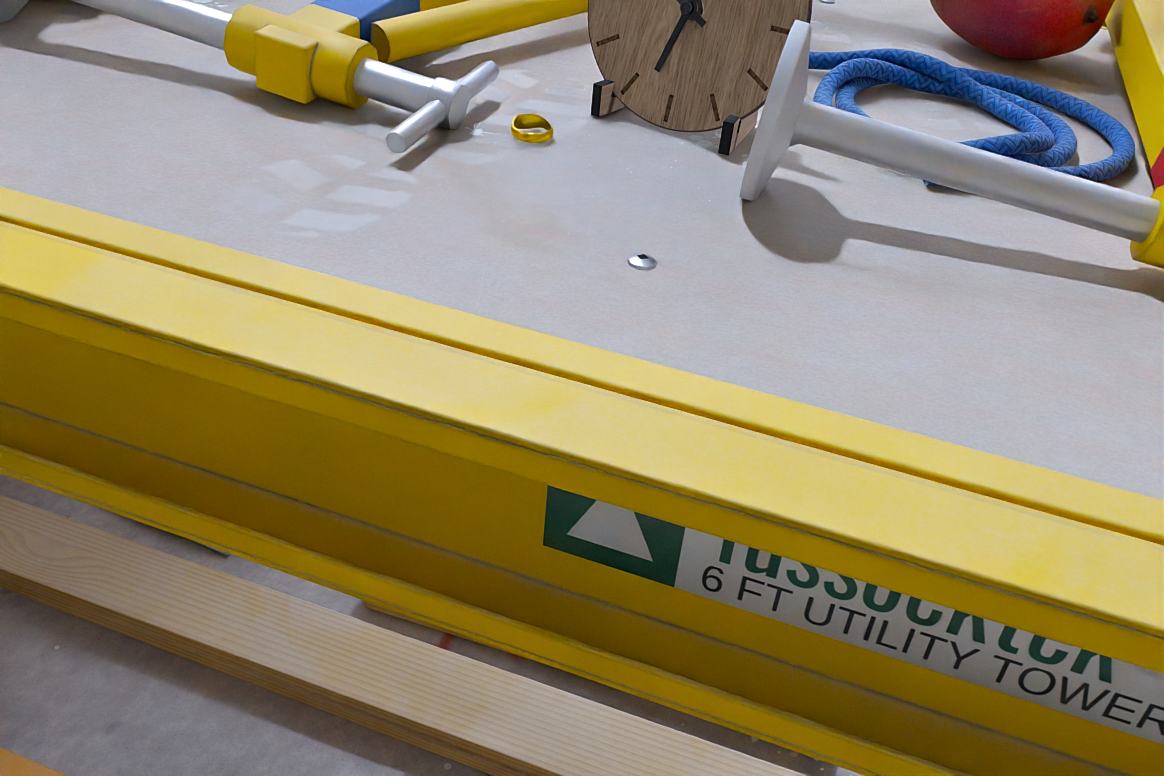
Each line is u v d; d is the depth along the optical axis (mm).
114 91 516
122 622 1171
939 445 329
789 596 354
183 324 347
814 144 450
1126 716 331
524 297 385
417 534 404
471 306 376
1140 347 394
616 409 329
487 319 368
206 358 342
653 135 531
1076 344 392
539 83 582
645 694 355
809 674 368
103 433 439
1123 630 274
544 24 677
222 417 407
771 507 296
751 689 360
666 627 380
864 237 453
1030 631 285
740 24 502
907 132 441
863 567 293
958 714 356
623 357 355
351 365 336
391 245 409
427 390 329
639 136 528
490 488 376
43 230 396
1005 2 653
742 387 346
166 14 526
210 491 419
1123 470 328
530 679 1136
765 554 347
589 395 334
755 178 436
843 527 292
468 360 345
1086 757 346
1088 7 650
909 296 412
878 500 303
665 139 528
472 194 454
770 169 445
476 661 1149
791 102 427
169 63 556
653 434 320
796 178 501
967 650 339
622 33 532
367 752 1086
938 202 492
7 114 482
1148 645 274
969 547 290
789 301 400
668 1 516
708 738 1137
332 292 374
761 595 358
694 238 438
